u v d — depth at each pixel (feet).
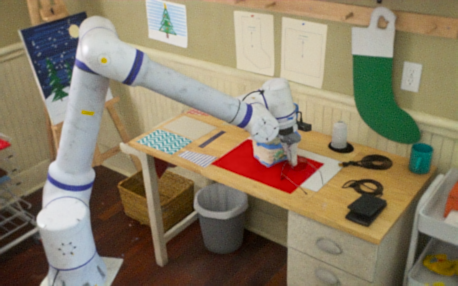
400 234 6.301
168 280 8.573
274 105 6.033
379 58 6.430
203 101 5.300
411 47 6.301
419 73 6.360
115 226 9.898
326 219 5.853
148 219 9.722
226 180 6.645
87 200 5.994
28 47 8.424
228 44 8.097
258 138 5.613
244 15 7.658
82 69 5.235
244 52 7.964
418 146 6.628
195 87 5.241
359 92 6.811
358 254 5.833
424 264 6.518
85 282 5.606
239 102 5.520
